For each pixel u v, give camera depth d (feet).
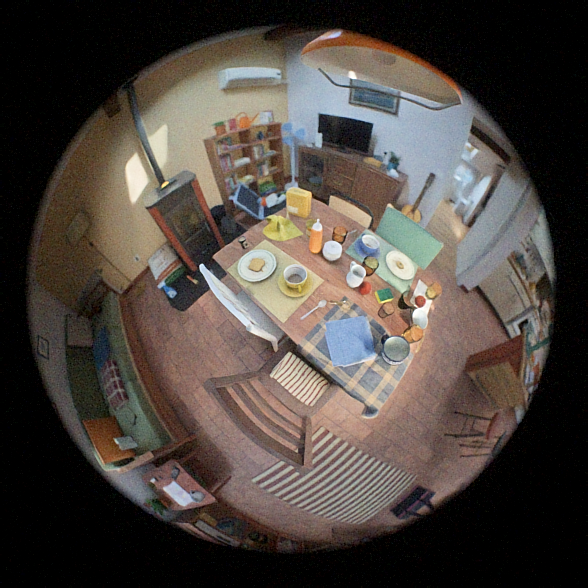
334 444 2.988
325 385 2.509
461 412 2.531
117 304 3.957
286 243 2.893
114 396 1.896
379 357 1.927
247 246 2.809
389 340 1.876
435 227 6.951
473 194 6.250
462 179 6.741
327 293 2.411
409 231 2.613
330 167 5.248
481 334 3.833
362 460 2.589
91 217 2.334
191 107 2.536
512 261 2.239
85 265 2.858
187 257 4.870
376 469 2.308
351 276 2.252
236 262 2.716
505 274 2.856
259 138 5.107
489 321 4.017
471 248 4.434
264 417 1.509
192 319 4.835
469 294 4.826
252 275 2.538
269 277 2.551
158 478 1.085
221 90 2.548
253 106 3.985
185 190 3.357
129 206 3.598
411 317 2.026
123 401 2.036
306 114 4.799
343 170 4.976
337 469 2.527
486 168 3.262
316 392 2.527
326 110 4.123
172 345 4.388
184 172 3.699
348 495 1.863
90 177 1.431
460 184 7.267
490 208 2.873
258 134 4.948
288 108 4.906
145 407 2.313
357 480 2.189
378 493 1.659
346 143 4.601
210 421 3.326
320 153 5.001
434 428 2.604
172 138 3.115
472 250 4.294
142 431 1.813
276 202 6.375
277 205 6.379
